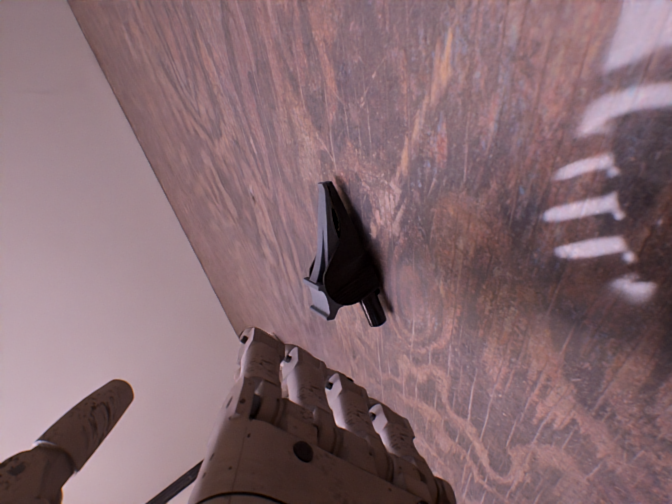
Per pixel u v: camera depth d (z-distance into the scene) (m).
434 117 0.148
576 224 0.125
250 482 0.091
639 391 0.138
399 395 0.333
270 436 0.105
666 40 0.086
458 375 0.235
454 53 0.127
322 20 0.169
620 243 0.117
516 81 0.116
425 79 0.142
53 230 0.725
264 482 0.092
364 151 0.193
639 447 0.152
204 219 0.620
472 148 0.141
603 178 0.111
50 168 0.675
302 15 0.177
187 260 0.932
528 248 0.144
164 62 0.370
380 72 0.157
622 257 0.118
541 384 0.179
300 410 0.124
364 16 0.149
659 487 0.154
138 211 0.803
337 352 0.414
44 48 0.594
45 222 0.711
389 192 0.195
